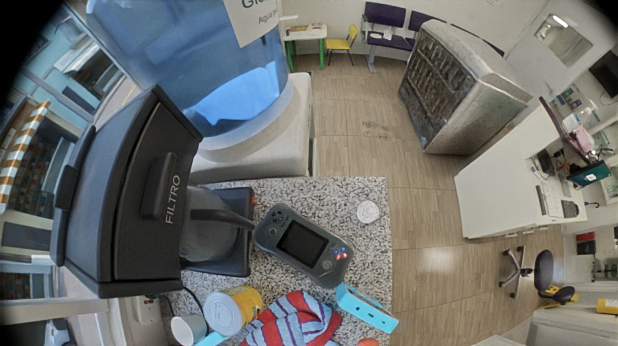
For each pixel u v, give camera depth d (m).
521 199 0.641
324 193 0.378
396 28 1.226
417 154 1.394
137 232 0.089
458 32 0.554
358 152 1.389
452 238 1.257
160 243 0.117
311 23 1.241
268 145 0.358
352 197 0.377
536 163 0.580
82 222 0.051
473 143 1.150
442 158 1.393
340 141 1.409
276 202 0.375
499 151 0.772
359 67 1.638
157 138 0.101
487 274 1.189
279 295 0.339
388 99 1.522
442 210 1.300
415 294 1.180
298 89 0.393
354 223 0.367
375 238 0.361
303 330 0.300
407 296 1.178
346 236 0.362
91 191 0.057
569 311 0.569
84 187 0.058
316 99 1.510
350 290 0.265
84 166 0.064
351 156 1.382
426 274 1.207
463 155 1.409
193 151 0.161
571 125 0.220
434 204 1.310
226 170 0.380
